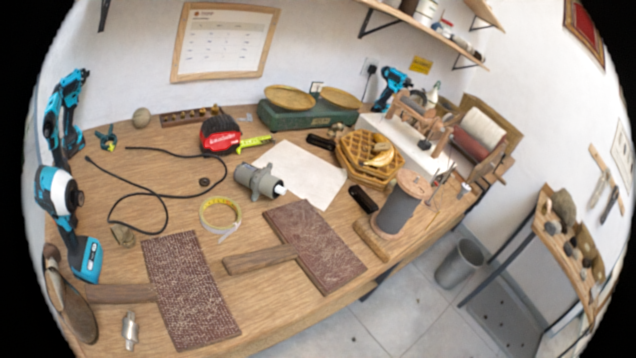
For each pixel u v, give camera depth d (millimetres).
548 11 1008
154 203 438
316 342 1080
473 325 1360
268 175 527
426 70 1351
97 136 477
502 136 1000
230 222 480
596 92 878
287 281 428
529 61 1363
